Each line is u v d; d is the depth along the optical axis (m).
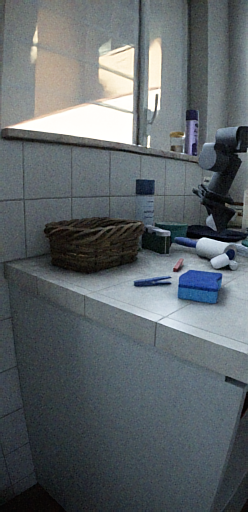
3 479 0.811
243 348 0.345
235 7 1.296
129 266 0.703
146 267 0.697
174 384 0.425
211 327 0.401
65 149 0.786
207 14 1.198
